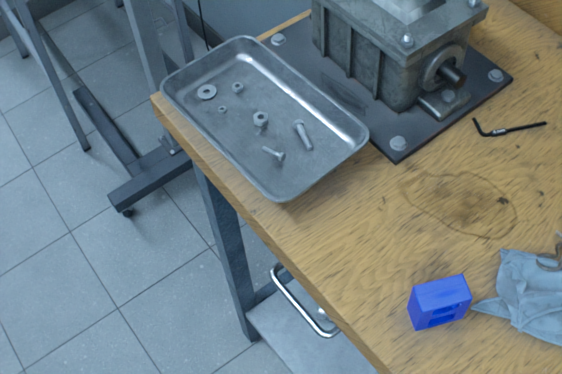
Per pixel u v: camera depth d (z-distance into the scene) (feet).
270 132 2.392
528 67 2.606
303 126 2.402
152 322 5.052
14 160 6.163
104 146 6.207
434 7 2.242
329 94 2.510
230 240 3.541
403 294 2.013
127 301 5.176
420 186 2.263
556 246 2.012
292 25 2.775
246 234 5.520
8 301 5.203
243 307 4.288
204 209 5.697
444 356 1.877
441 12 2.233
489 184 2.253
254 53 2.612
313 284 2.055
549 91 2.518
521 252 2.045
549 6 2.678
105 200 5.809
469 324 1.935
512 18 2.804
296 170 2.279
